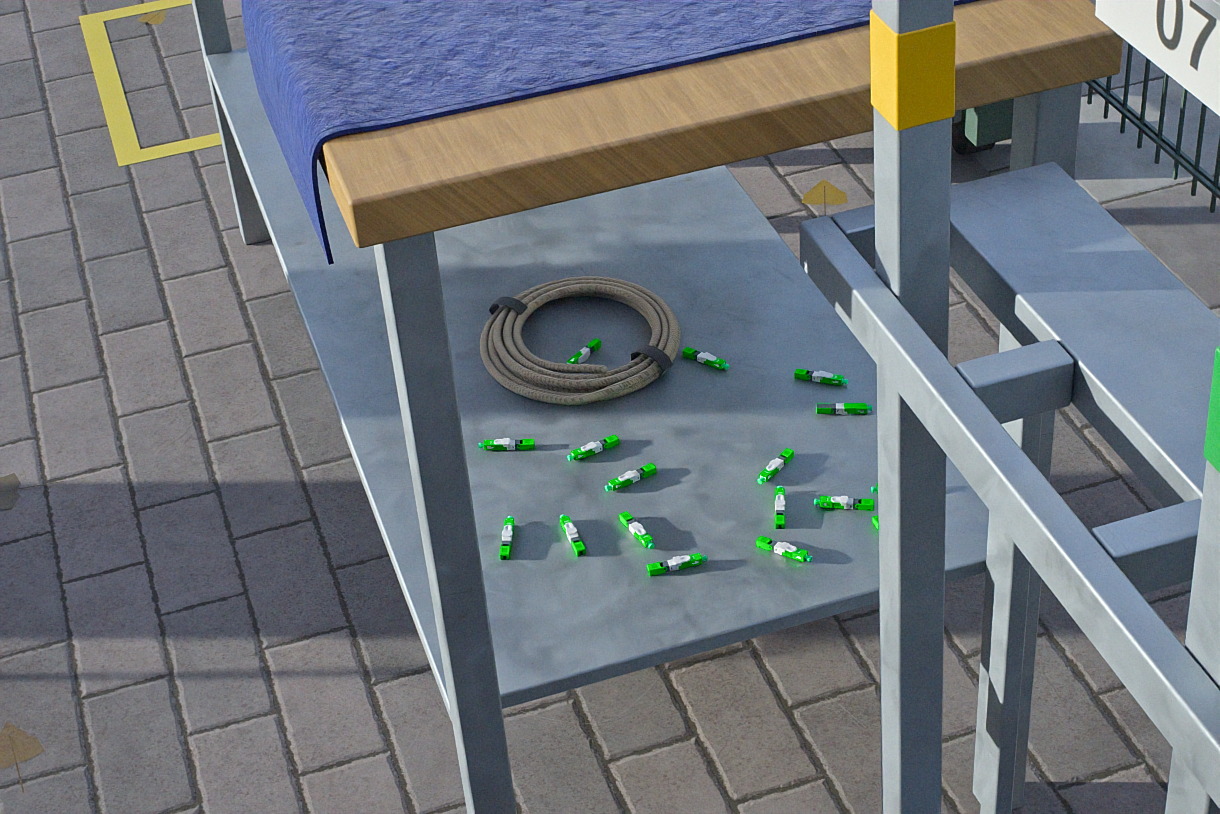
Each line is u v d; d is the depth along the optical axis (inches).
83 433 105.30
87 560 97.03
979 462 49.28
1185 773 44.97
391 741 86.01
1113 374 51.04
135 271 117.70
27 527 99.38
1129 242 55.82
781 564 74.44
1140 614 44.05
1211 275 109.59
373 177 55.35
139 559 96.82
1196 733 41.60
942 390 51.01
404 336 58.34
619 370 83.72
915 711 64.63
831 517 76.37
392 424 83.02
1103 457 97.83
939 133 51.88
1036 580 73.07
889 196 53.18
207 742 86.73
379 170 55.63
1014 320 54.80
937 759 66.37
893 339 53.04
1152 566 46.20
